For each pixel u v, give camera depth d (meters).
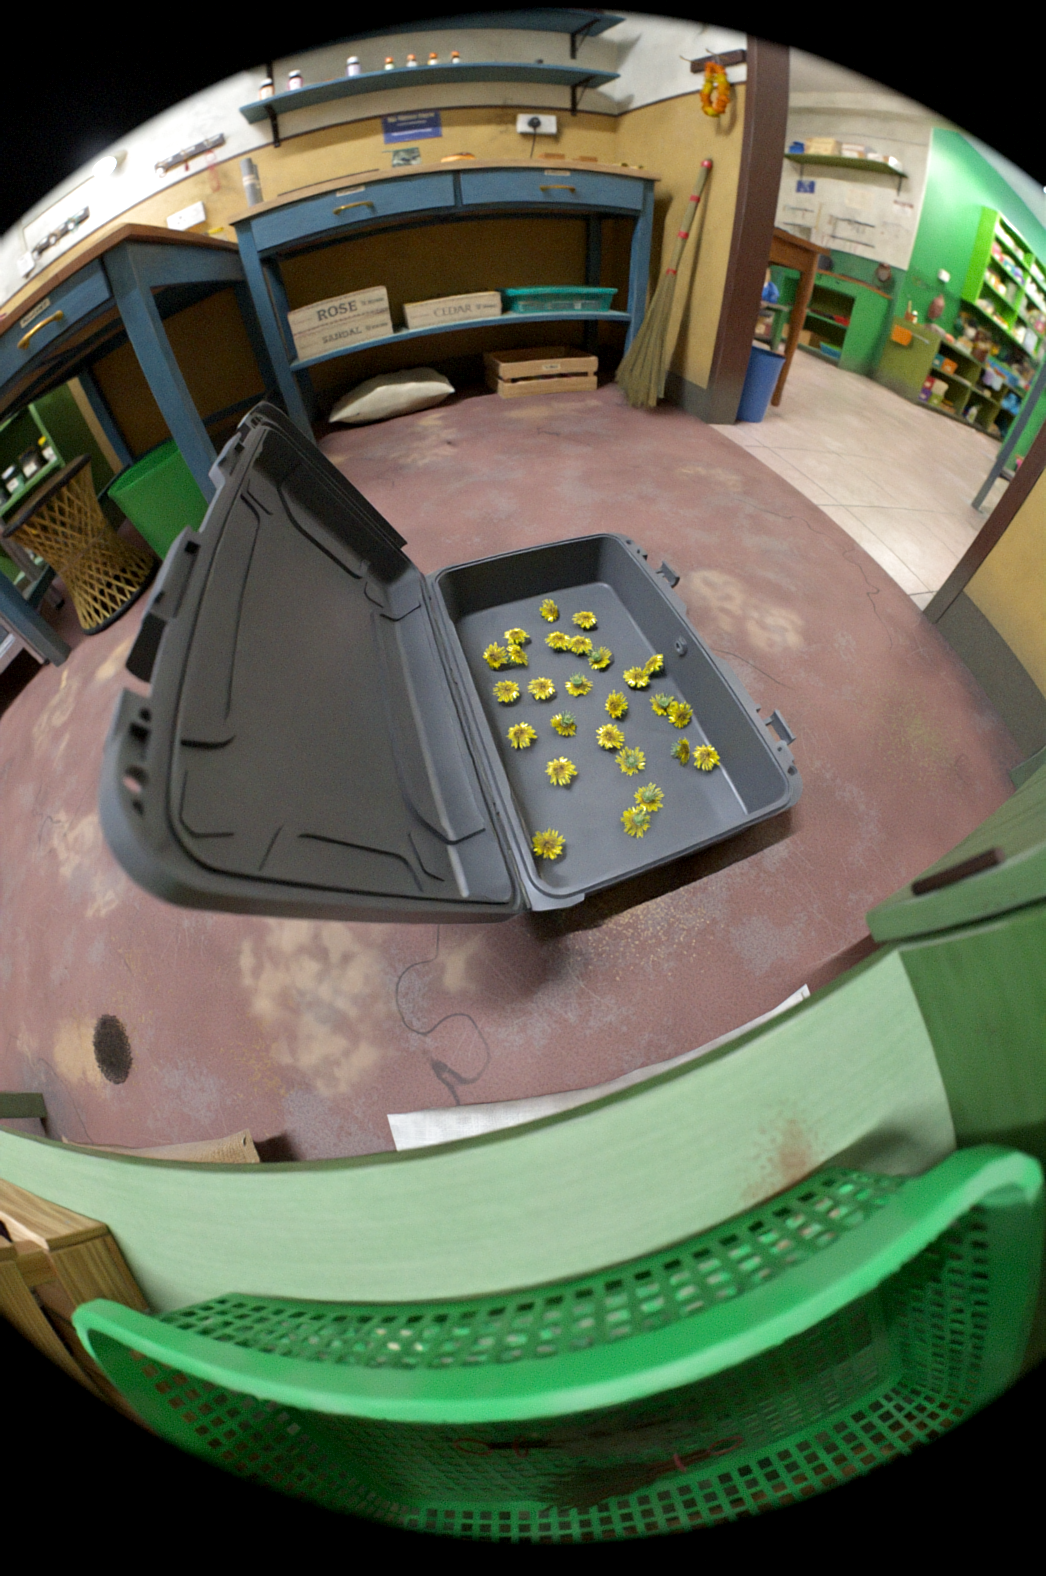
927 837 0.485
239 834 0.193
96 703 0.621
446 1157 0.129
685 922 0.454
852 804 0.510
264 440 0.312
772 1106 0.134
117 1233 0.076
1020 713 0.532
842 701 0.584
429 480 0.876
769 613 0.664
